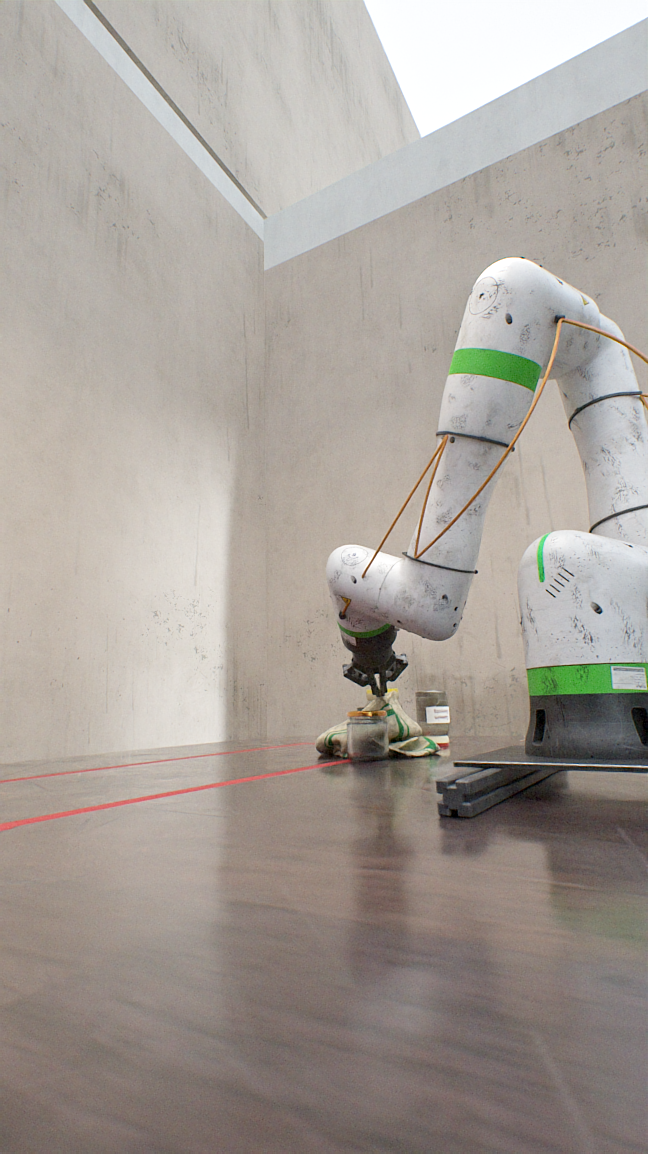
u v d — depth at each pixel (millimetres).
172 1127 141
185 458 2050
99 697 1611
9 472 1469
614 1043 170
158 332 2016
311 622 2240
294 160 3127
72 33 1864
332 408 2371
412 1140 134
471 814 499
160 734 1784
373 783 742
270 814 544
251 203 2718
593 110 2051
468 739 1615
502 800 584
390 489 2175
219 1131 139
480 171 2228
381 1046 170
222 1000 199
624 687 610
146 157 2087
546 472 1905
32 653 1458
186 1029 182
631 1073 157
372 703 1194
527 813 517
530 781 684
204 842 437
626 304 1878
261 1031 180
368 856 382
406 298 2290
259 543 2375
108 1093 154
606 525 813
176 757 1265
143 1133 139
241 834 461
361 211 2477
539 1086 152
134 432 1855
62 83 1798
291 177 3070
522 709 1812
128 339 1888
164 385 2006
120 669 1685
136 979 217
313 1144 134
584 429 870
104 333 1803
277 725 2233
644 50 2001
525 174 2134
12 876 363
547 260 2034
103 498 1713
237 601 2199
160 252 2083
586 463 869
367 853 390
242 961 229
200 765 1059
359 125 4099
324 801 610
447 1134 136
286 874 346
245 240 2591
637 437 831
